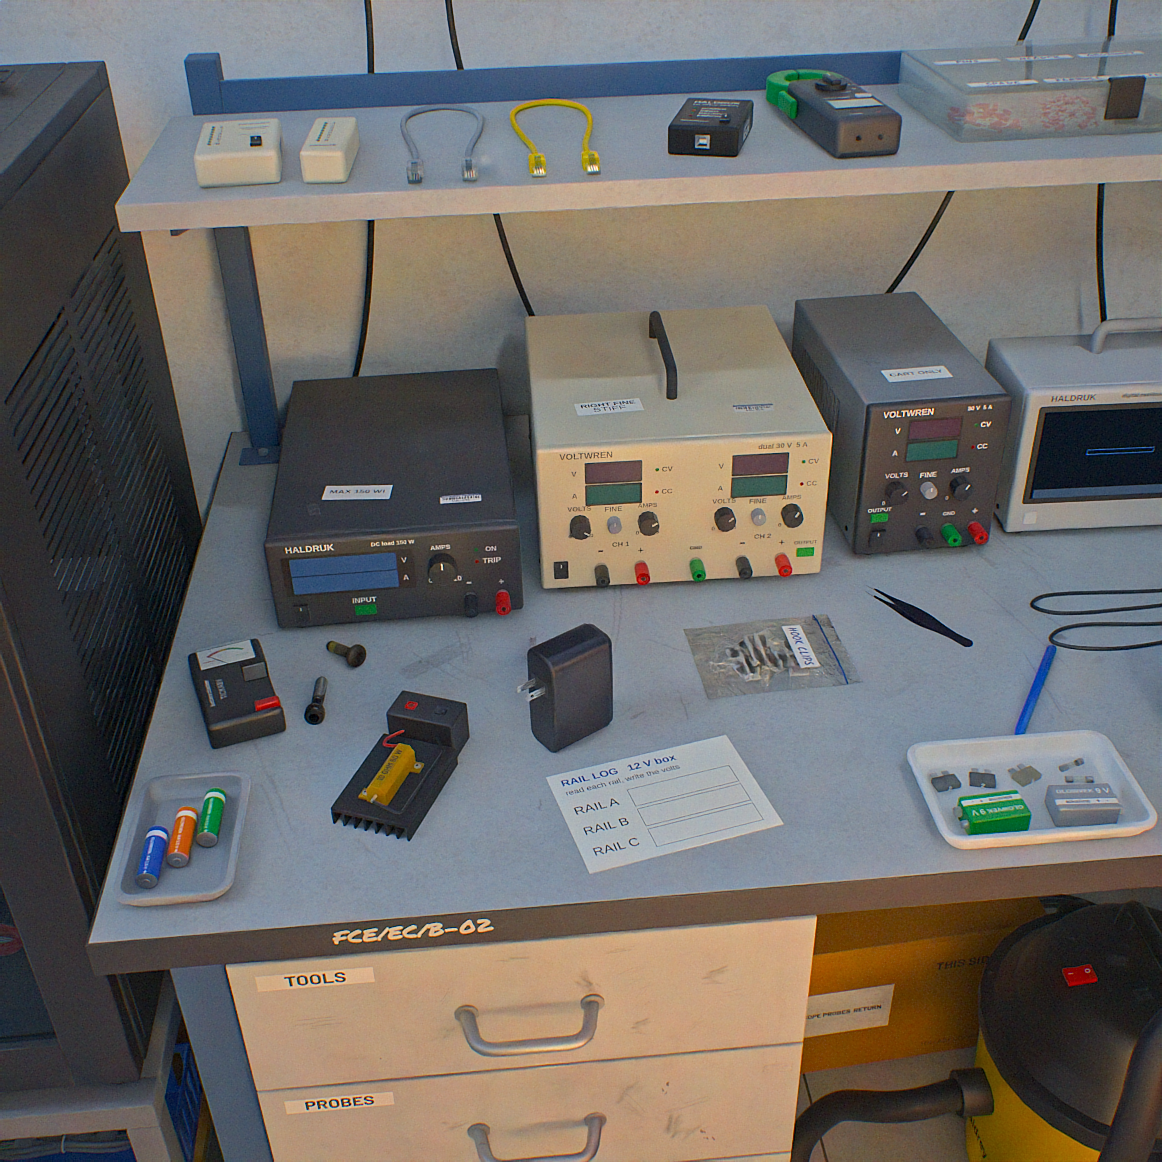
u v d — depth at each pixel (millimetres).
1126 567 1238
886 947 1563
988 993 1404
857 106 1112
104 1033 1105
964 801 951
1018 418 1231
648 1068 1069
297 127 1227
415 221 1412
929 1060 1684
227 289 1368
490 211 1075
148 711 1242
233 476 1421
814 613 1187
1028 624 1166
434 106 1263
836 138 1095
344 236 1414
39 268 1017
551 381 1250
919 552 1267
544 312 1481
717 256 1463
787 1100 1109
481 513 1158
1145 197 1470
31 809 966
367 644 1162
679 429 1163
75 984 1070
